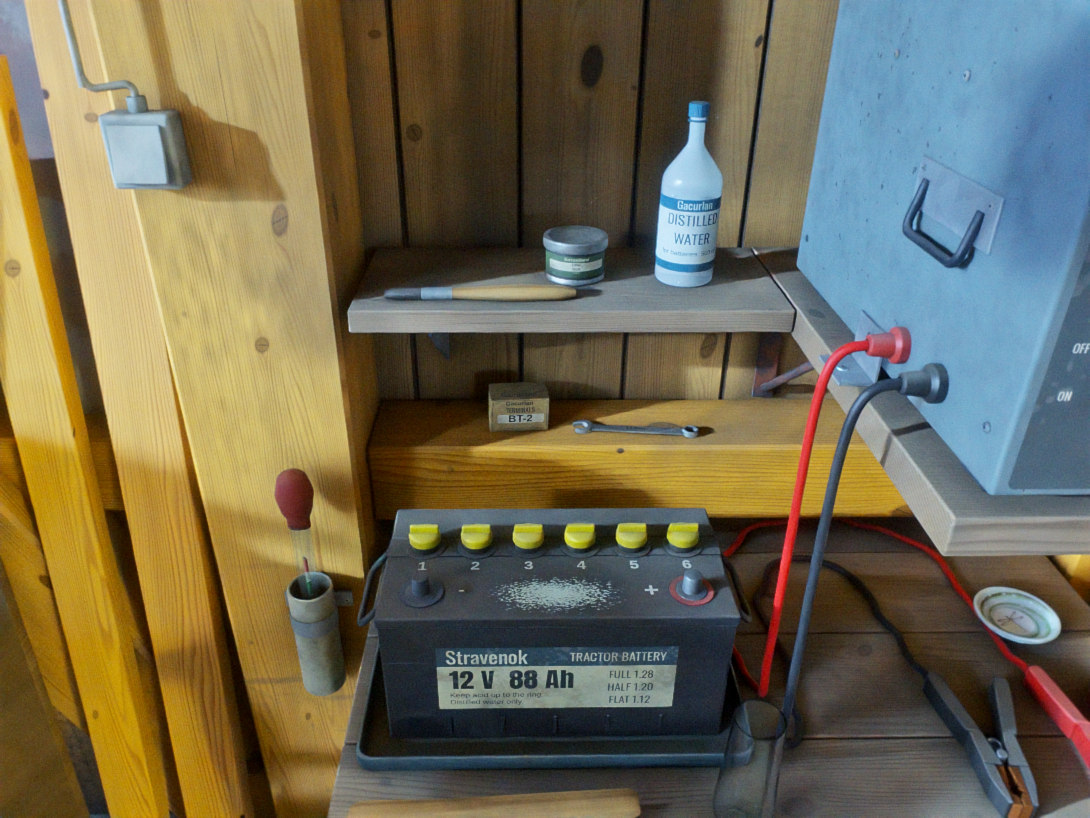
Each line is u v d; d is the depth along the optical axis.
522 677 0.843
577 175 1.063
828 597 1.087
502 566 0.868
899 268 0.717
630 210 1.087
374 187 1.068
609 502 1.146
